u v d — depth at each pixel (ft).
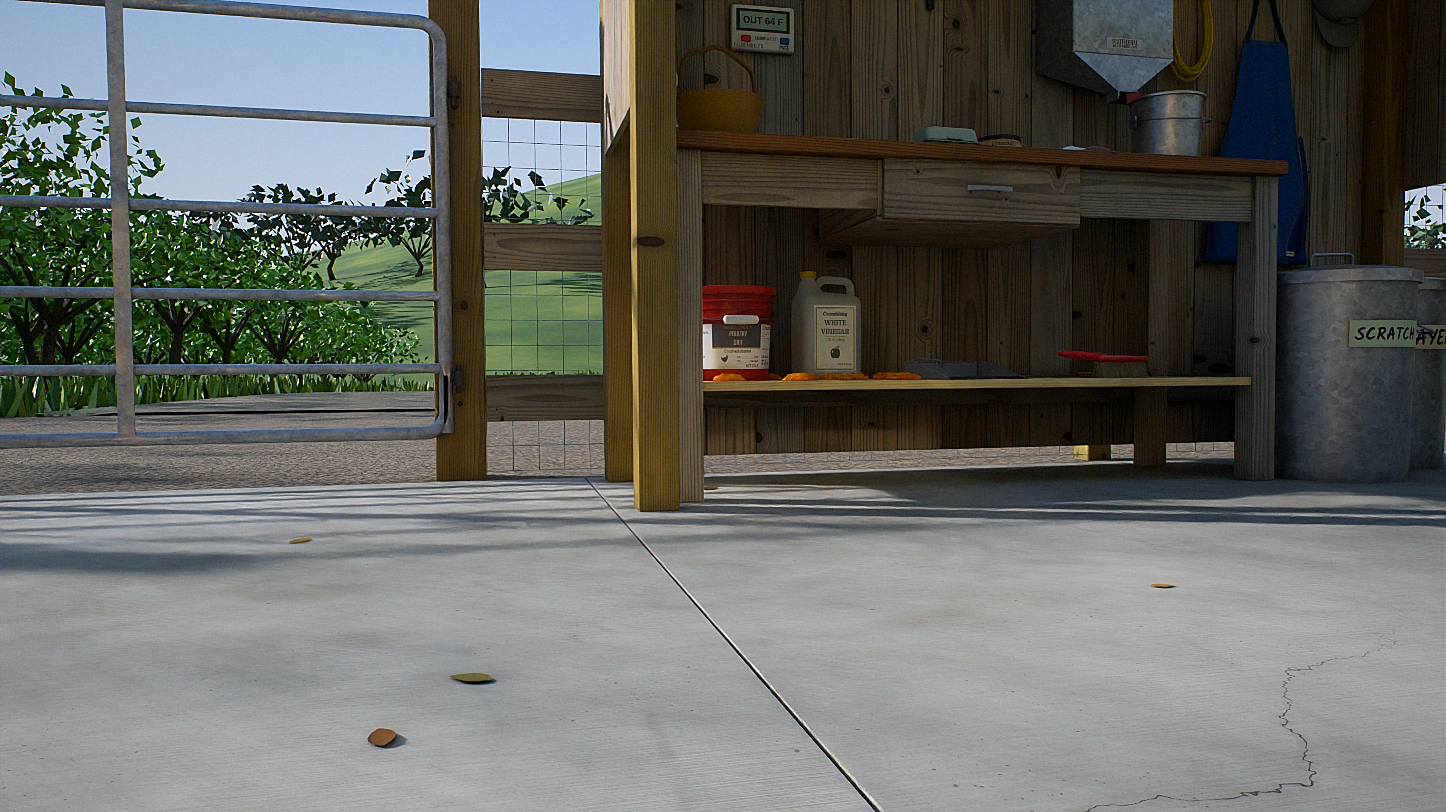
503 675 3.254
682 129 7.357
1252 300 8.679
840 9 9.585
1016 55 10.036
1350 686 3.087
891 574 4.827
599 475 9.617
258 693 3.086
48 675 3.285
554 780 2.413
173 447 13.698
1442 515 6.635
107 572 4.997
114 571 5.021
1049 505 7.244
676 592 4.463
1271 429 8.740
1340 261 11.047
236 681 3.208
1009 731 2.721
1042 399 10.108
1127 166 8.228
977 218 7.991
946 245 9.398
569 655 3.479
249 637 3.744
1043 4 9.907
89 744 2.668
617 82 7.860
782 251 9.539
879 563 5.104
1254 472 8.715
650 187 6.968
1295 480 8.757
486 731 2.746
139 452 12.847
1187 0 10.472
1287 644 3.561
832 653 3.483
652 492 7.051
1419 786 2.347
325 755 2.580
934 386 8.010
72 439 8.259
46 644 3.664
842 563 5.111
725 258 9.410
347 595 4.444
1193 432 10.684
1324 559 5.136
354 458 11.728
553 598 4.359
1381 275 8.369
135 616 4.081
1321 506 7.103
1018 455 11.567
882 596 4.358
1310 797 2.291
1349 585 4.519
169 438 8.430
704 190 7.528
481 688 3.121
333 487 8.683
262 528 6.394
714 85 9.324
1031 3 10.072
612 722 2.810
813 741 2.657
